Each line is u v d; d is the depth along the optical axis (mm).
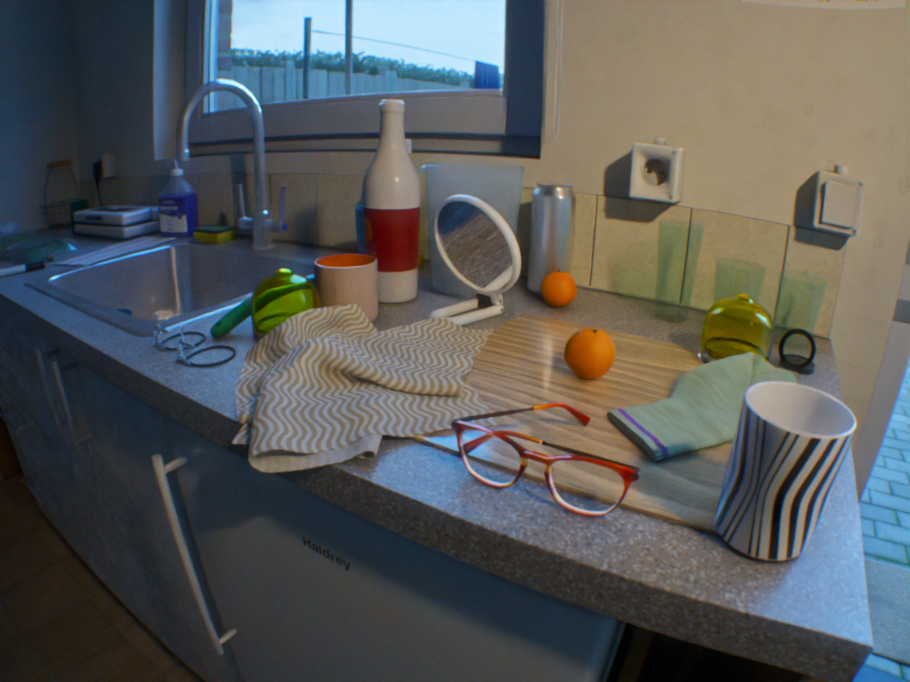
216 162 1310
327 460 425
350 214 1122
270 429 434
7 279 983
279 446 420
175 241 1263
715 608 286
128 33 1388
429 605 452
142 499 785
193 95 908
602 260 881
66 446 976
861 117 605
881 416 704
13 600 1208
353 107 1159
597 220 864
